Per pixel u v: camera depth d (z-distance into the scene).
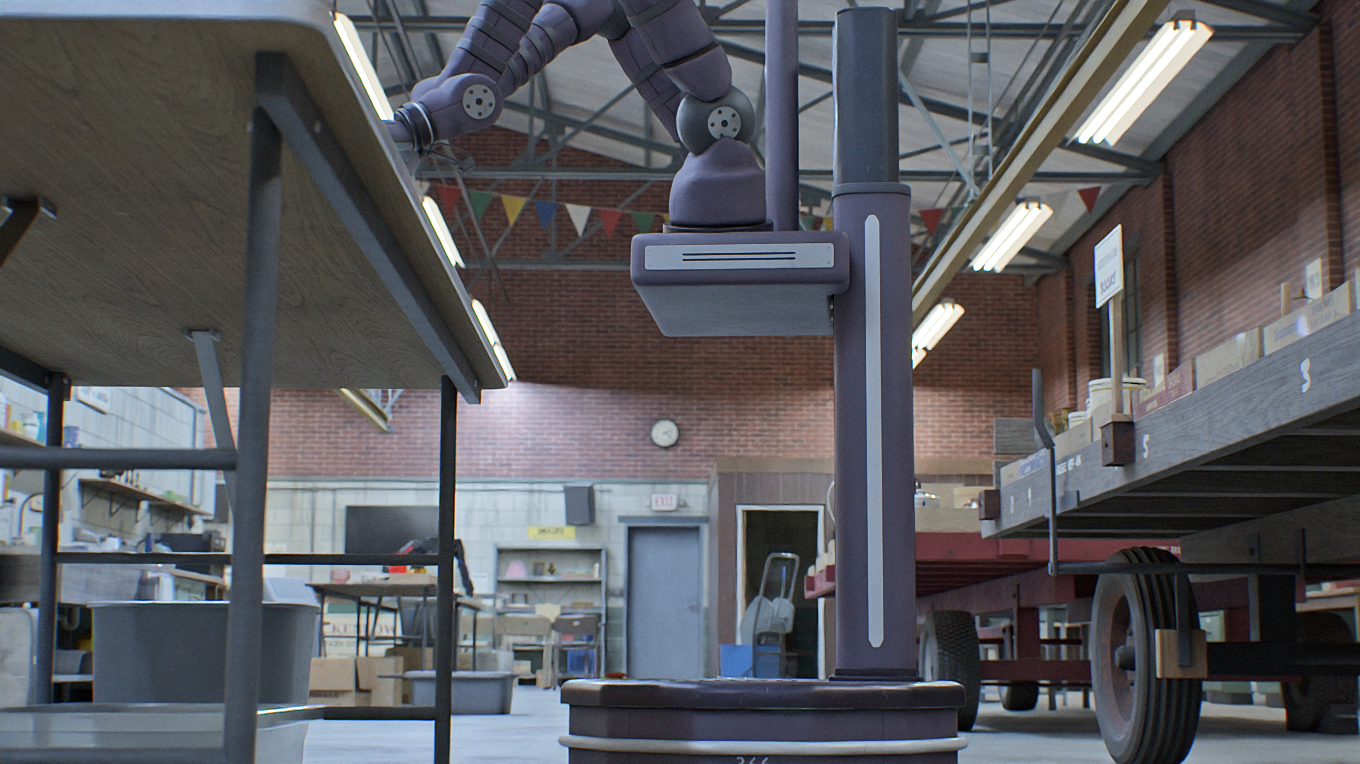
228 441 2.698
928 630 8.139
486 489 24.368
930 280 11.504
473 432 24.493
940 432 24.624
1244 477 4.387
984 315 24.865
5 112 1.543
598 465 24.466
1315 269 14.167
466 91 2.529
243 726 1.416
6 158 1.685
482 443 24.480
